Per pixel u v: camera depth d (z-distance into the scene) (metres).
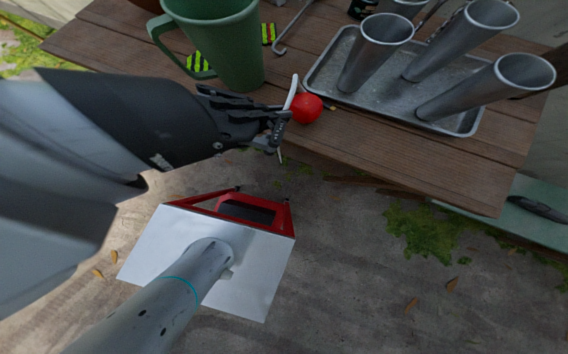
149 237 0.349
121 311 0.170
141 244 0.346
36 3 0.959
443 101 0.190
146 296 0.190
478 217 0.500
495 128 0.231
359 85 0.222
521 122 0.233
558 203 0.508
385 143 0.226
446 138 0.227
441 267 0.852
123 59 0.263
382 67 0.254
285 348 0.774
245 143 0.107
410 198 0.678
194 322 0.801
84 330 0.796
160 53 0.266
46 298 0.829
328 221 0.910
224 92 0.125
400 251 0.871
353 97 0.242
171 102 0.059
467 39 0.166
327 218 0.913
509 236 0.886
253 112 0.113
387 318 0.800
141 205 0.936
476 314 0.802
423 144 0.226
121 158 0.056
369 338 0.782
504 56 0.142
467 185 0.212
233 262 0.336
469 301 0.815
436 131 0.210
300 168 0.983
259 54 0.187
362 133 0.230
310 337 0.784
